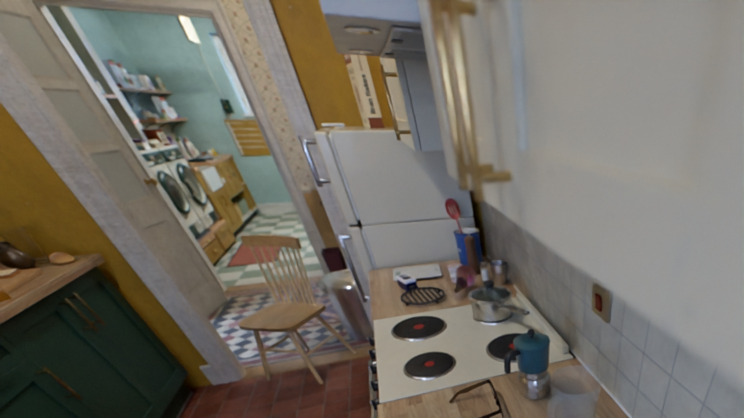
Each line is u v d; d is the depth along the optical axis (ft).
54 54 7.733
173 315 7.163
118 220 6.123
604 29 0.644
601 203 0.761
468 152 1.130
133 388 6.260
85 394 5.356
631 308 2.567
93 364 5.651
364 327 9.666
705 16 0.464
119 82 14.039
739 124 0.435
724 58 0.456
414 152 5.168
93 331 5.789
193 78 17.563
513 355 2.855
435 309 4.623
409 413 3.033
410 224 5.687
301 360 9.080
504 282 5.258
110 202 6.003
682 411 2.342
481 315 4.254
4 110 5.089
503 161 1.257
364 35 2.211
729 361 0.552
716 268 0.526
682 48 0.508
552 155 0.960
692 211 0.540
